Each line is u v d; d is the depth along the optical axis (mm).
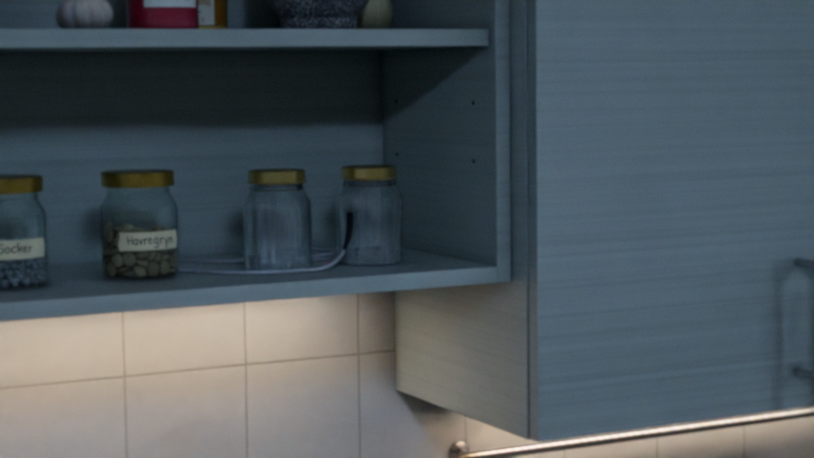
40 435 1849
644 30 1763
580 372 1761
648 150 1778
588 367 1765
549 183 1724
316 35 1658
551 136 1721
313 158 1961
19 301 1533
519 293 1759
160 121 1871
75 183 1832
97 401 1876
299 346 1985
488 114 1761
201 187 1900
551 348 1742
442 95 1854
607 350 1775
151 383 1904
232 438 1955
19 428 1838
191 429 1931
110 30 1561
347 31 1673
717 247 1831
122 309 1576
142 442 1905
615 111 1755
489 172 1766
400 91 1949
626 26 1752
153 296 1590
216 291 1619
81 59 1824
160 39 1584
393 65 1962
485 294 1827
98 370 1874
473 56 1784
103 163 1845
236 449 1959
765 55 1840
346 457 2026
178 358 1916
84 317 1861
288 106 1941
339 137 1974
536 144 1714
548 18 1708
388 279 1704
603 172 1754
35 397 1843
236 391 1953
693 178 1808
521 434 1772
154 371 1904
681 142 1797
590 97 1739
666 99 1783
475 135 1789
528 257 1743
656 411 1811
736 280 1847
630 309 1784
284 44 1643
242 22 1906
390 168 1782
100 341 1872
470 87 1793
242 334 1950
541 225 1724
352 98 1978
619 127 1759
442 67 1850
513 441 2134
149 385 1903
